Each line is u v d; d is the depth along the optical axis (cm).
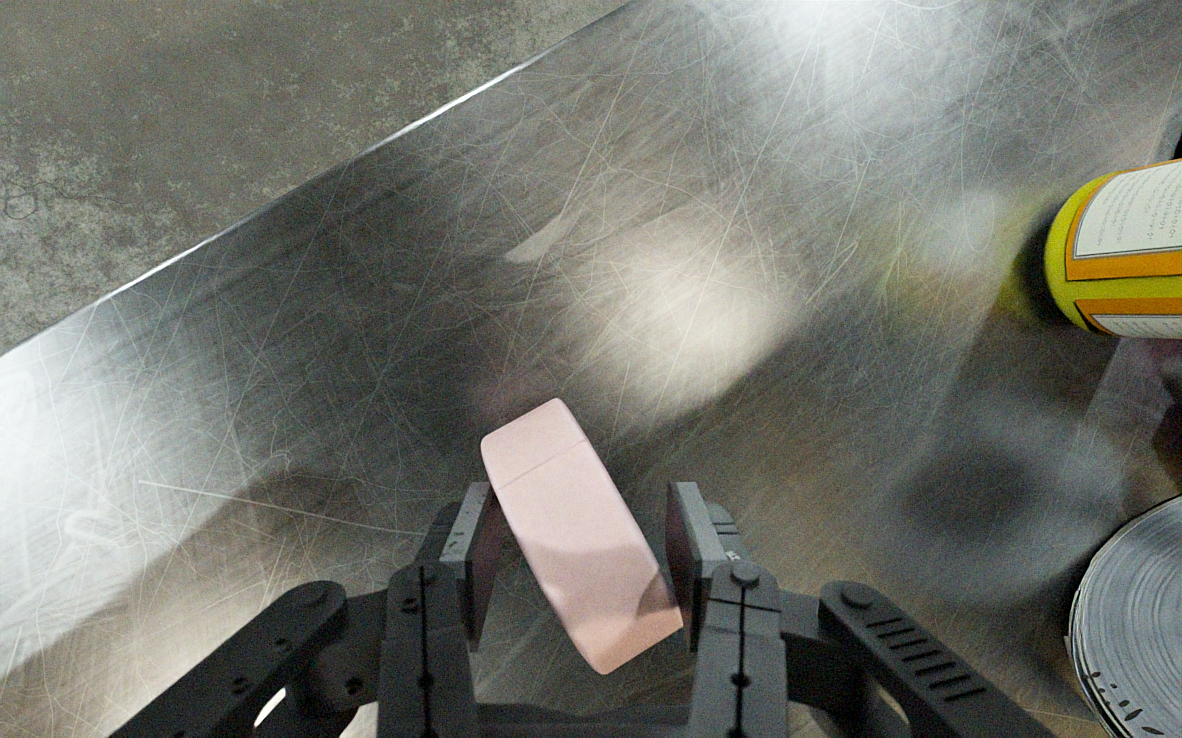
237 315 16.9
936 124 20.5
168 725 7.5
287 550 17.7
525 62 17.8
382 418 17.9
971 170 20.9
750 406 20.1
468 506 13.3
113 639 17.0
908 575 21.8
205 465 17.0
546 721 7.8
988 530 22.3
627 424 19.3
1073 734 23.9
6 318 88.5
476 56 97.8
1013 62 20.9
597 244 18.6
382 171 17.3
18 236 87.9
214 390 16.9
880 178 20.3
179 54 89.8
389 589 10.2
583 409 19.0
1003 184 21.2
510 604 19.1
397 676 7.7
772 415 20.3
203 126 91.2
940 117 20.5
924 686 8.2
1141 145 22.2
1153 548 21.9
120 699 17.1
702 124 18.9
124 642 17.0
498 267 18.1
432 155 17.5
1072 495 22.9
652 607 12.8
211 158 91.8
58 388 16.2
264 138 92.9
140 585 17.0
